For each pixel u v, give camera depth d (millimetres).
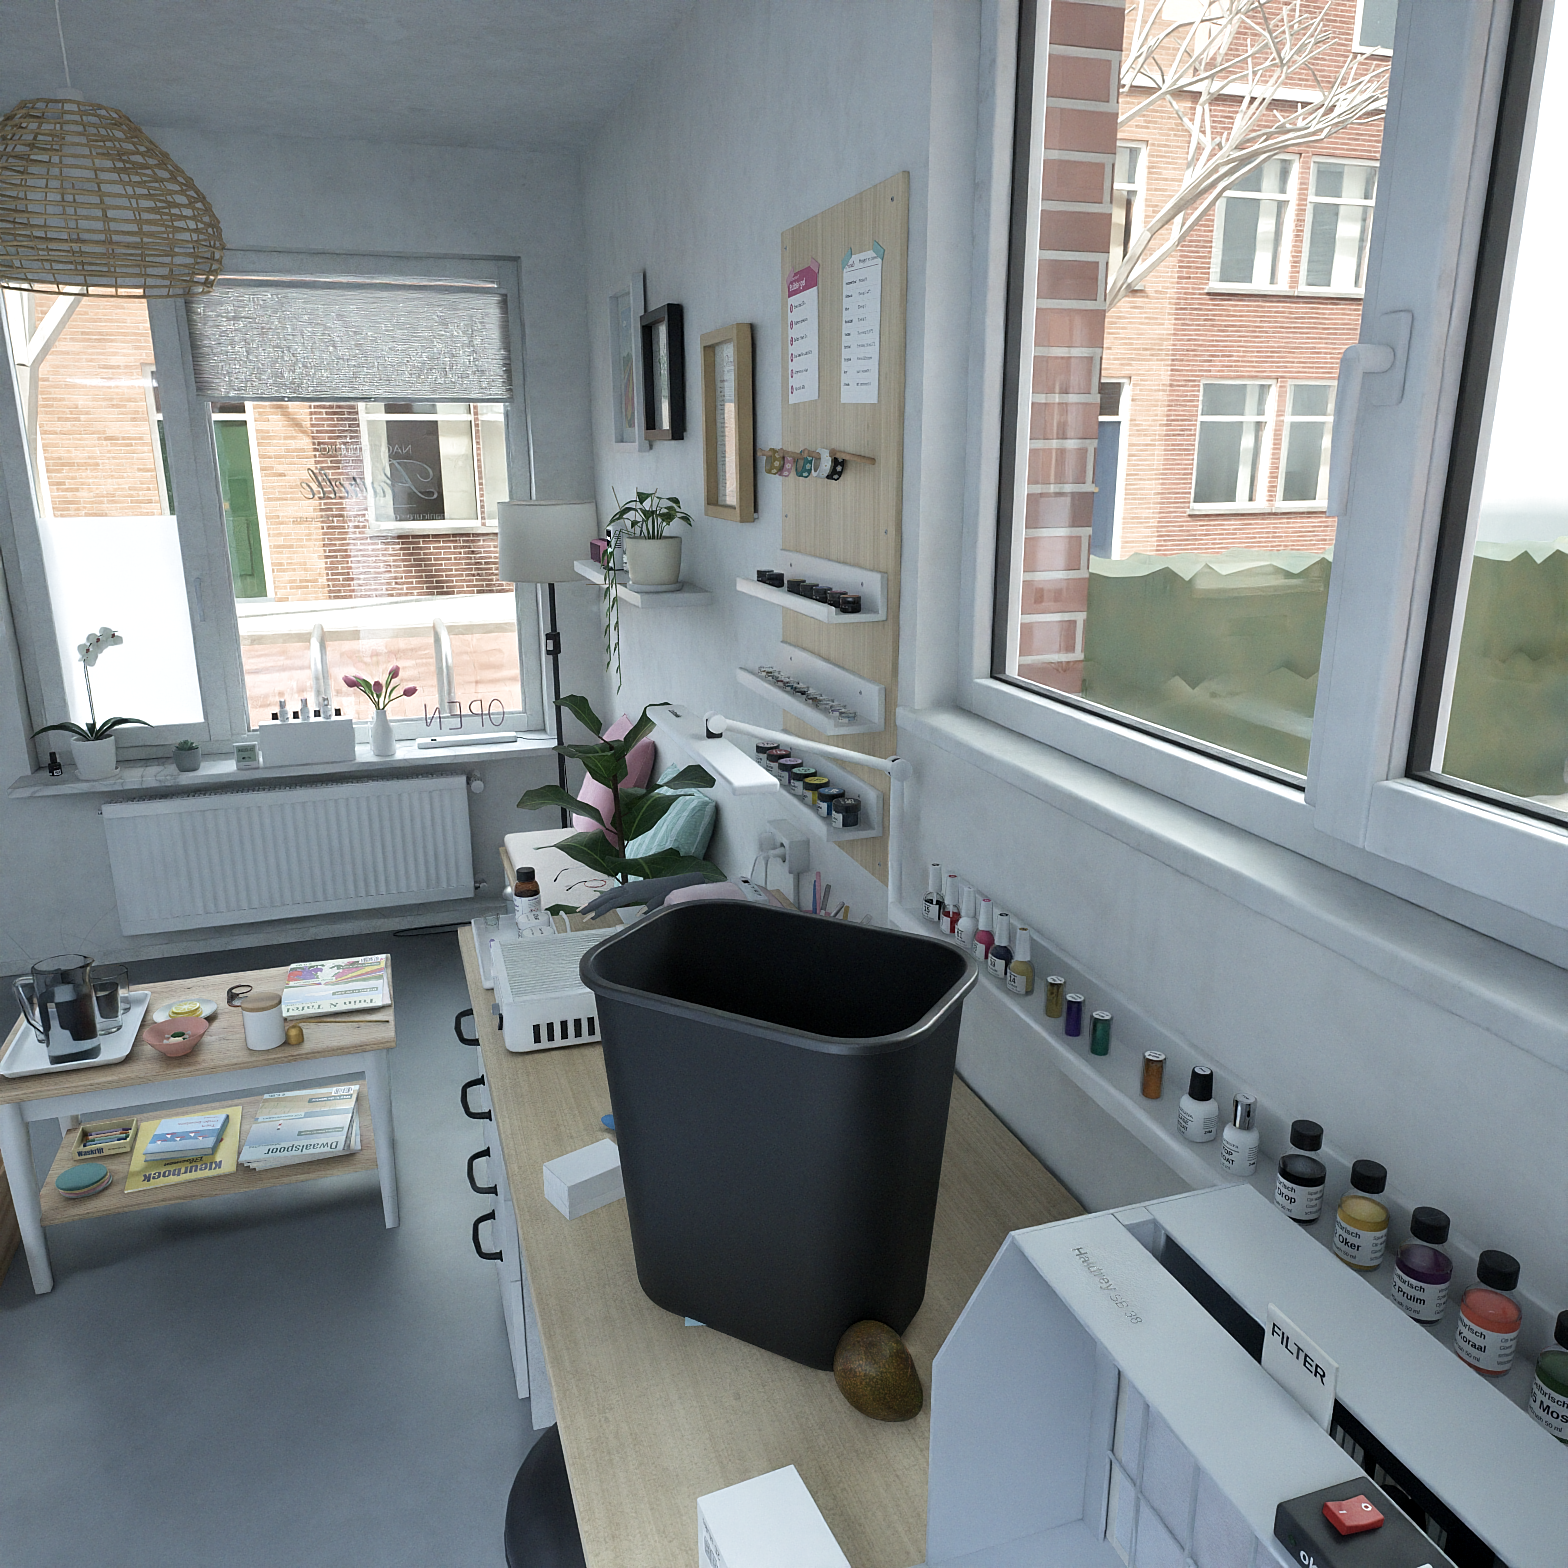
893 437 1757
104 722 3795
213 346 3721
